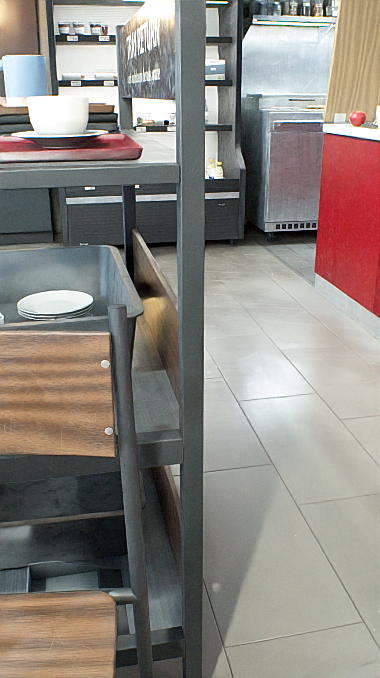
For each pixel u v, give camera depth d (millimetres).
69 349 674
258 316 2972
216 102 4485
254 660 1168
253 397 2189
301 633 1230
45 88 1187
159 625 1052
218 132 4516
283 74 4611
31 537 1142
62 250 1440
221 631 1234
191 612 980
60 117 856
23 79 1152
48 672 635
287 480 1721
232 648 1194
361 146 2684
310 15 4489
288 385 2277
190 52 663
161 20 788
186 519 906
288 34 4507
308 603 1302
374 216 2626
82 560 1198
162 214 4087
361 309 2829
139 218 4065
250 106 4361
